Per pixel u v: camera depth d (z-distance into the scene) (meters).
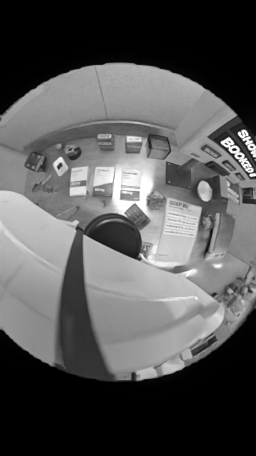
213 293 1.521
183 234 0.375
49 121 0.156
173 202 0.355
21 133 0.126
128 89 0.073
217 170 0.127
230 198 0.236
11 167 0.244
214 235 0.337
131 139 0.247
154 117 0.186
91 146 0.329
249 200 0.448
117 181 0.354
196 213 0.355
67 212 0.384
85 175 0.326
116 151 0.331
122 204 0.368
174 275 0.075
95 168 0.348
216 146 0.067
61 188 0.366
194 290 0.057
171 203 0.356
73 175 0.327
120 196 0.334
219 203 0.336
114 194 0.363
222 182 0.224
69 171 0.352
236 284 1.207
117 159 0.338
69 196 0.371
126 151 0.315
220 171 0.122
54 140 0.283
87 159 0.341
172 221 0.368
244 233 0.572
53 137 0.257
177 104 0.087
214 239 0.334
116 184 0.356
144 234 0.384
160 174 0.340
